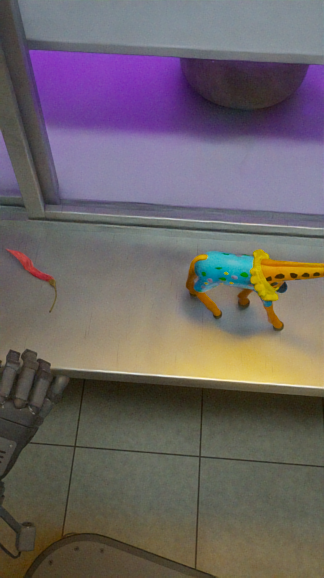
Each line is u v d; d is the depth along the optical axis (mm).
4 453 581
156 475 1386
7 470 590
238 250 824
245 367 740
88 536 1094
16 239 834
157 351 751
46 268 811
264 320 771
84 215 815
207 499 1360
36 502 1358
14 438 584
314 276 645
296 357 746
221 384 738
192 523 1335
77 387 1491
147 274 806
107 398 1477
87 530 1328
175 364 742
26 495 1365
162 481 1379
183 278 802
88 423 1446
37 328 767
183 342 757
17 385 596
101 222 827
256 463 1399
